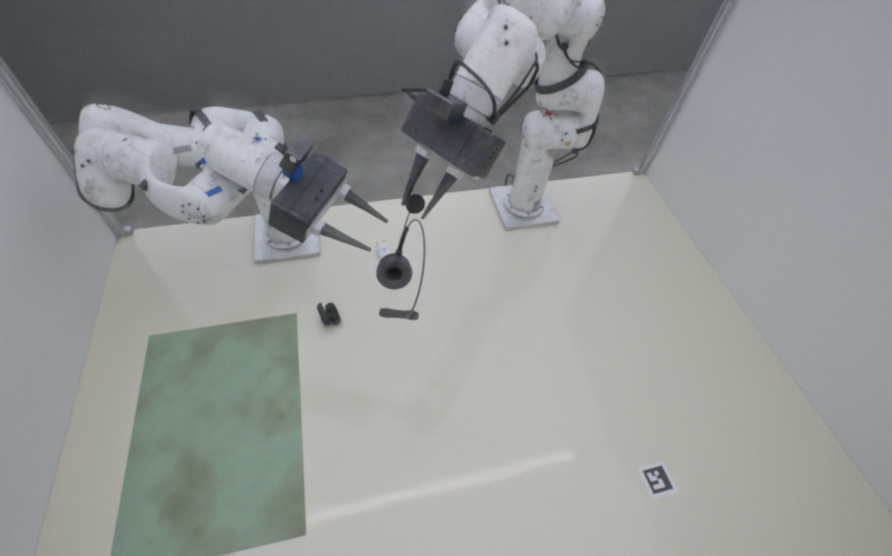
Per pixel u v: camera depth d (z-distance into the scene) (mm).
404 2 2731
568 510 907
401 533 869
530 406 1033
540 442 985
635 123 3097
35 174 968
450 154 648
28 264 909
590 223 1393
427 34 2912
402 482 923
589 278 1264
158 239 1270
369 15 2743
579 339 1145
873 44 849
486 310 1183
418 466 943
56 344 957
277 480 911
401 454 956
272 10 2604
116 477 902
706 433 1016
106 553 826
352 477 924
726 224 1240
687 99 1313
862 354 945
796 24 981
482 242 1324
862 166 896
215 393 1012
